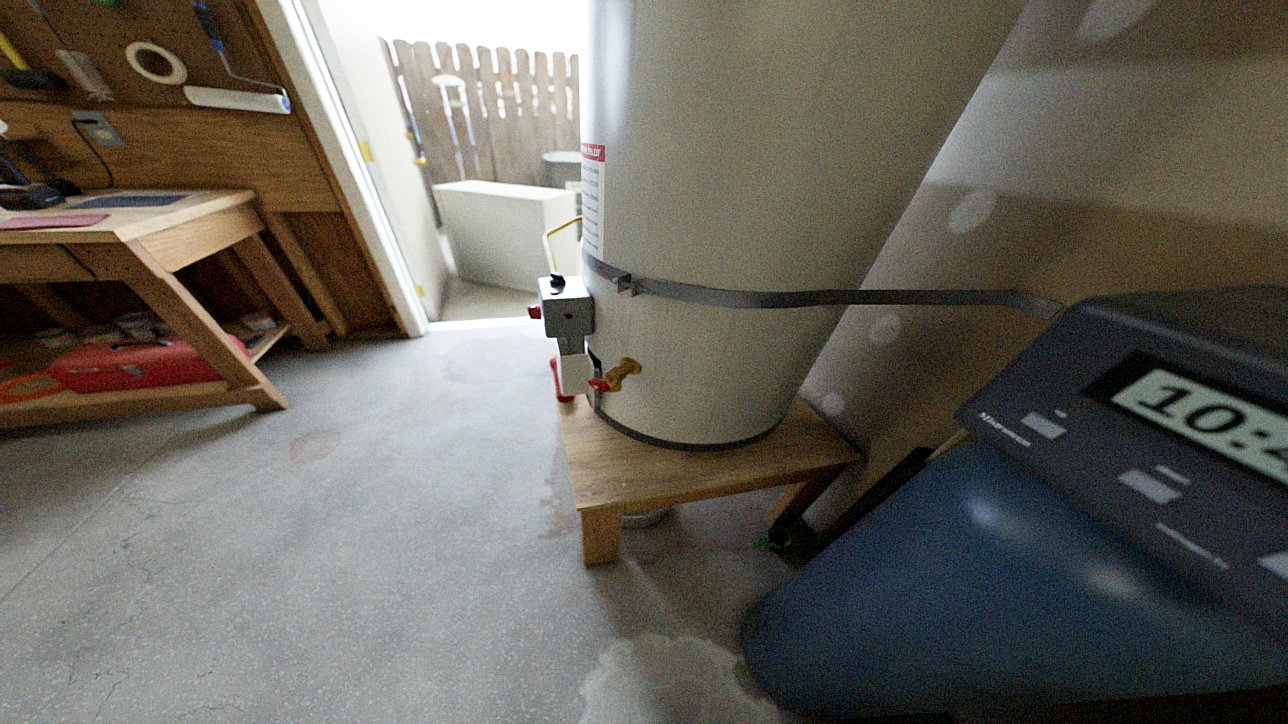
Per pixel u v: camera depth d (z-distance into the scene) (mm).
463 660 827
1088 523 296
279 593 926
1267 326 218
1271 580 200
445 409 1526
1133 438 241
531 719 751
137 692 761
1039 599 298
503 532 1085
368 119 1515
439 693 779
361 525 1086
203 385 1333
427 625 881
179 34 1088
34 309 1601
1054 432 275
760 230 463
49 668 788
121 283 1603
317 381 1648
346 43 1409
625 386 750
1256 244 383
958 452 408
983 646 352
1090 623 279
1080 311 257
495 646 851
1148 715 504
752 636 802
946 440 711
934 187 669
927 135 423
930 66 361
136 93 1152
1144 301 245
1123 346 239
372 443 1355
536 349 1949
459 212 2375
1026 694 362
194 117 1233
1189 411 217
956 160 631
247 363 1326
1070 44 488
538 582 972
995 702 402
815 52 343
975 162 605
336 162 1389
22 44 1040
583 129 538
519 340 2020
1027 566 303
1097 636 279
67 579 934
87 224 917
